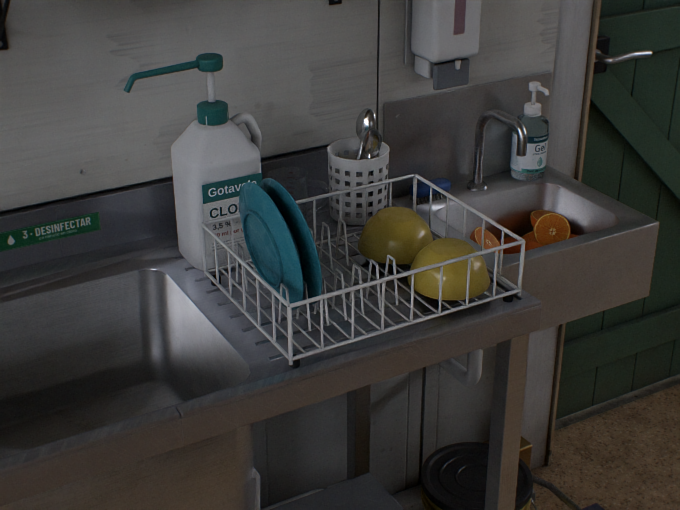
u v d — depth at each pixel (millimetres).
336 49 1906
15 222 1733
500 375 1714
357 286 1482
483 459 2298
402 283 1714
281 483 2351
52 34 1642
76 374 1775
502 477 1787
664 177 2670
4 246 1739
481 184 2136
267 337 1527
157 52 1739
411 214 1756
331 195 1771
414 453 2531
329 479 2422
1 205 1710
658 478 2672
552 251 1893
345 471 2437
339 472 2429
